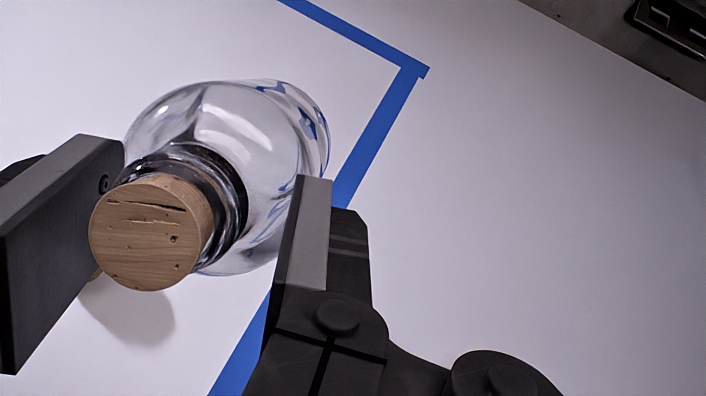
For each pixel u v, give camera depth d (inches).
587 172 26.28
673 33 31.96
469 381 2.16
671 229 25.77
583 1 35.90
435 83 26.75
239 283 19.32
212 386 17.41
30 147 19.93
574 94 28.90
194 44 24.23
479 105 26.74
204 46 24.32
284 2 26.96
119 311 17.86
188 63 23.62
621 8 35.08
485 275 21.99
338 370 2.07
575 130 27.54
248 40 25.14
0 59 21.44
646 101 30.11
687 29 32.55
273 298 2.61
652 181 27.07
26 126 20.30
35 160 3.50
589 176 26.18
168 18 24.61
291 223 3.11
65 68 21.97
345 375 2.05
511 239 23.19
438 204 23.16
